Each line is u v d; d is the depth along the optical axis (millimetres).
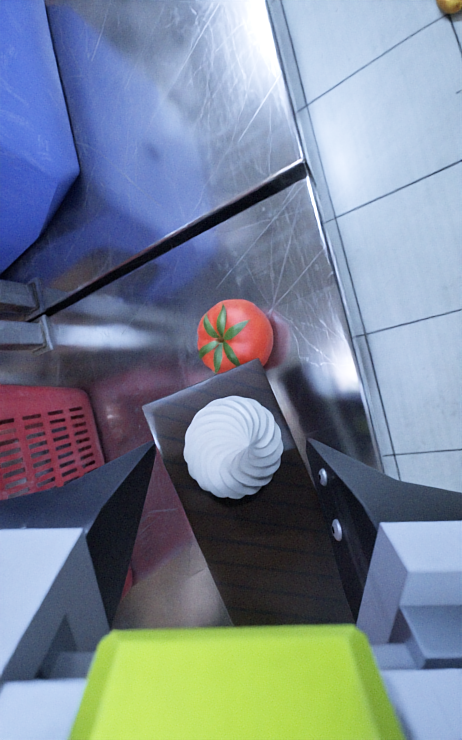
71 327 335
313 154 942
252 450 89
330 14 889
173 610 293
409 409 870
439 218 801
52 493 79
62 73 310
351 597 79
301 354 213
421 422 858
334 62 894
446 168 787
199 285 249
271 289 220
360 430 198
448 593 56
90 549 66
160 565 297
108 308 304
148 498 297
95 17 282
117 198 286
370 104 858
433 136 794
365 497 75
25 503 74
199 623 278
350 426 201
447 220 794
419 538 60
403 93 819
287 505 113
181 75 242
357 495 76
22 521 68
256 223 221
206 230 243
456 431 819
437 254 810
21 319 383
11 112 245
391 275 866
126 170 278
